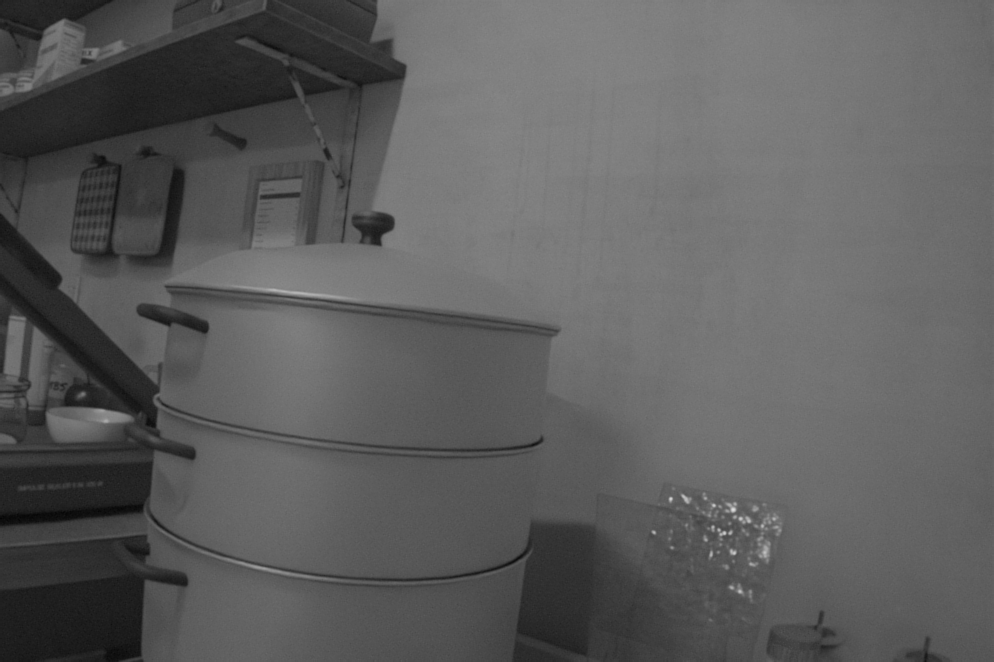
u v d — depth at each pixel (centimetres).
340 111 105.0
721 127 70.1
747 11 69.3
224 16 84.2
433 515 41.9
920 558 54.2
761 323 65.7
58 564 58.9
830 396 61.0
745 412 65.7
